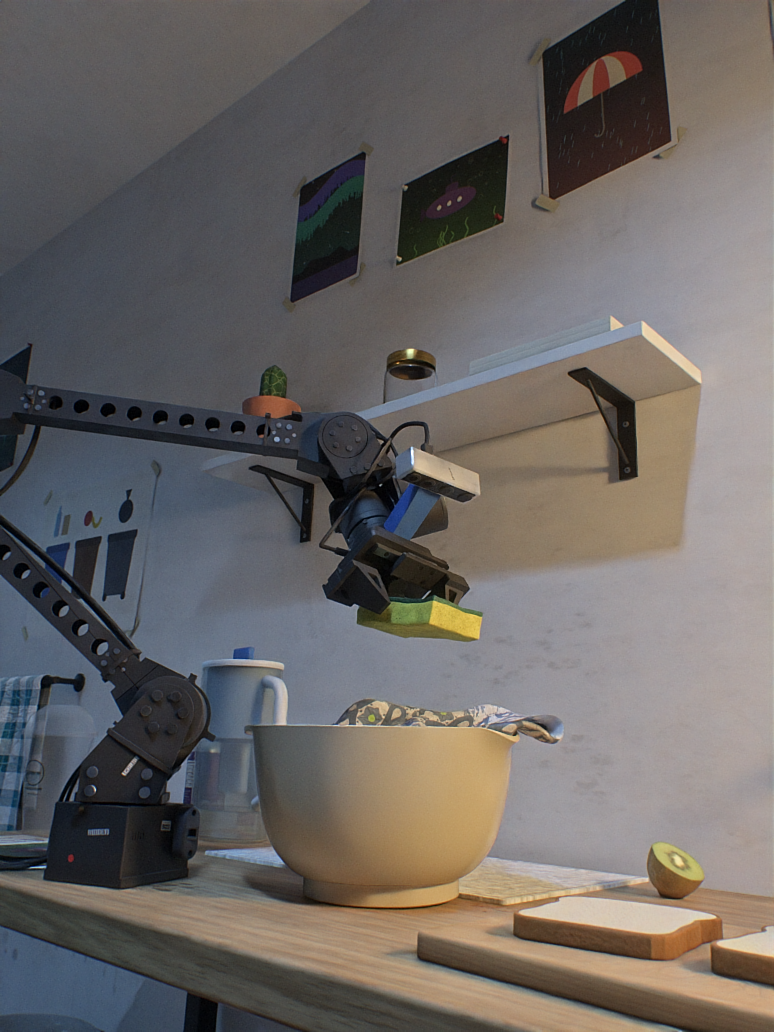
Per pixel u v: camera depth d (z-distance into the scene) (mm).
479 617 781
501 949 484
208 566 1644
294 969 499
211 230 1935
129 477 1923
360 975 479
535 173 1309
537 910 539
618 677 1029
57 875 764
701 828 925
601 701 1037
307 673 1392
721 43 1139
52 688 1939
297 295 1652
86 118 2070
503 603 1166
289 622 1450
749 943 462
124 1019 1500
